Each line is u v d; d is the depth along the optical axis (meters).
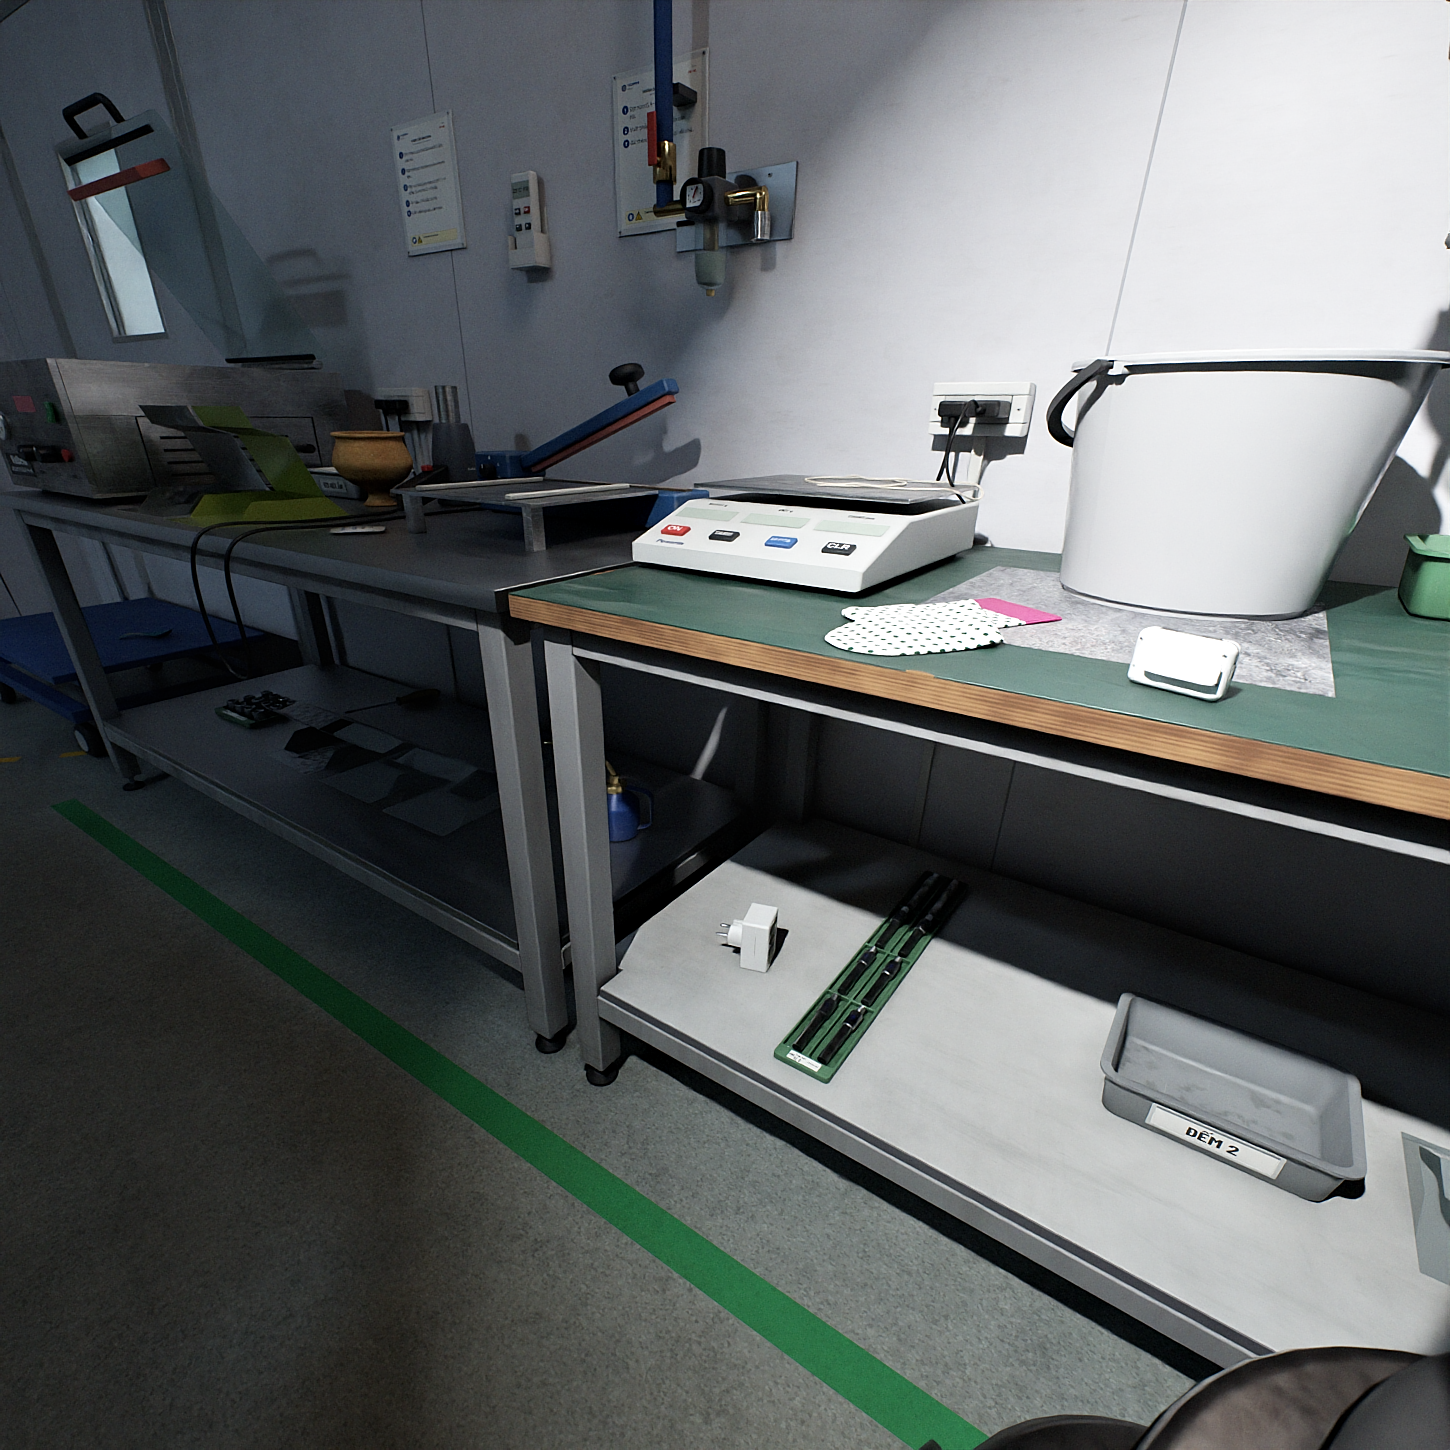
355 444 1.312
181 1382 0.728
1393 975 0.973
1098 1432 0.516
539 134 1.225
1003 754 0.538
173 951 1.303
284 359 1.639
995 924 1.087
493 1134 0.980
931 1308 0.795
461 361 1.506
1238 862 1.029
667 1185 0.919
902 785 1.286
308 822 1.333
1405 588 0.739
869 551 0.742
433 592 0.816
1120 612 0.699
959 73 0.887
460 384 1.530
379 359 1.640
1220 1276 0.644
